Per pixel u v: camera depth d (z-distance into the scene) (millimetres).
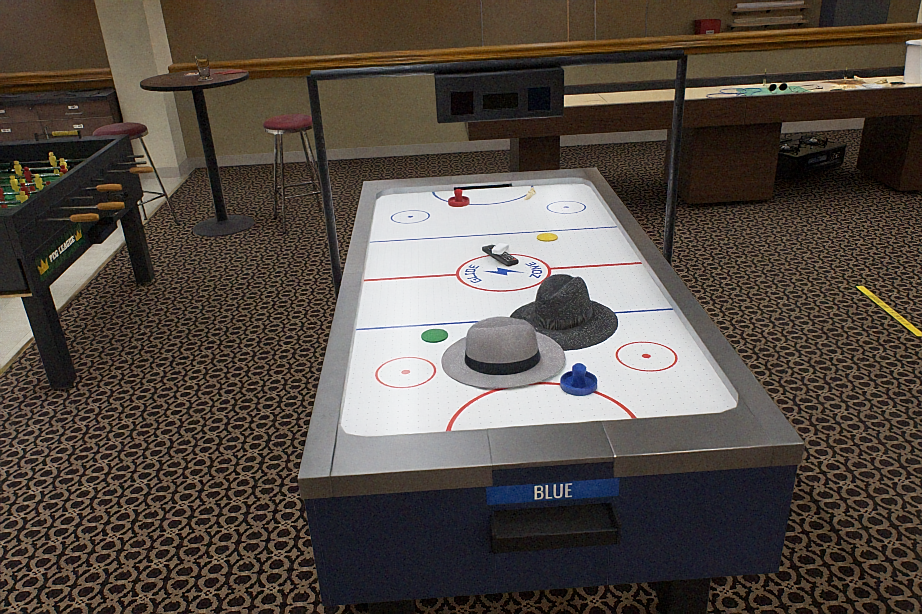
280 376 3628
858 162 5962
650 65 6904
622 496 1750
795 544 2508
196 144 7006
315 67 6722
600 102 5319
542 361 2112
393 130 7041
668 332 2251
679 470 1719
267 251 5098
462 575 1831
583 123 5053
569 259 2778
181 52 11980
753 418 1795
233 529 2697
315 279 4642
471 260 2813
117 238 5465
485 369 2071
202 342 3975
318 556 1782
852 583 2351
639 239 2841
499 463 1689
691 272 4477
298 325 4099
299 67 6721
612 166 6505
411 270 2755
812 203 5443
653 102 5017
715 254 4700
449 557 1804
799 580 2371
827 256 4593
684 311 2302
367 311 2471
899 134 5416
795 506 2668
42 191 3422
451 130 7068
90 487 2945
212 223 5580
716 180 5366
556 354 2142
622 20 12105
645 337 2231
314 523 1739
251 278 4702
